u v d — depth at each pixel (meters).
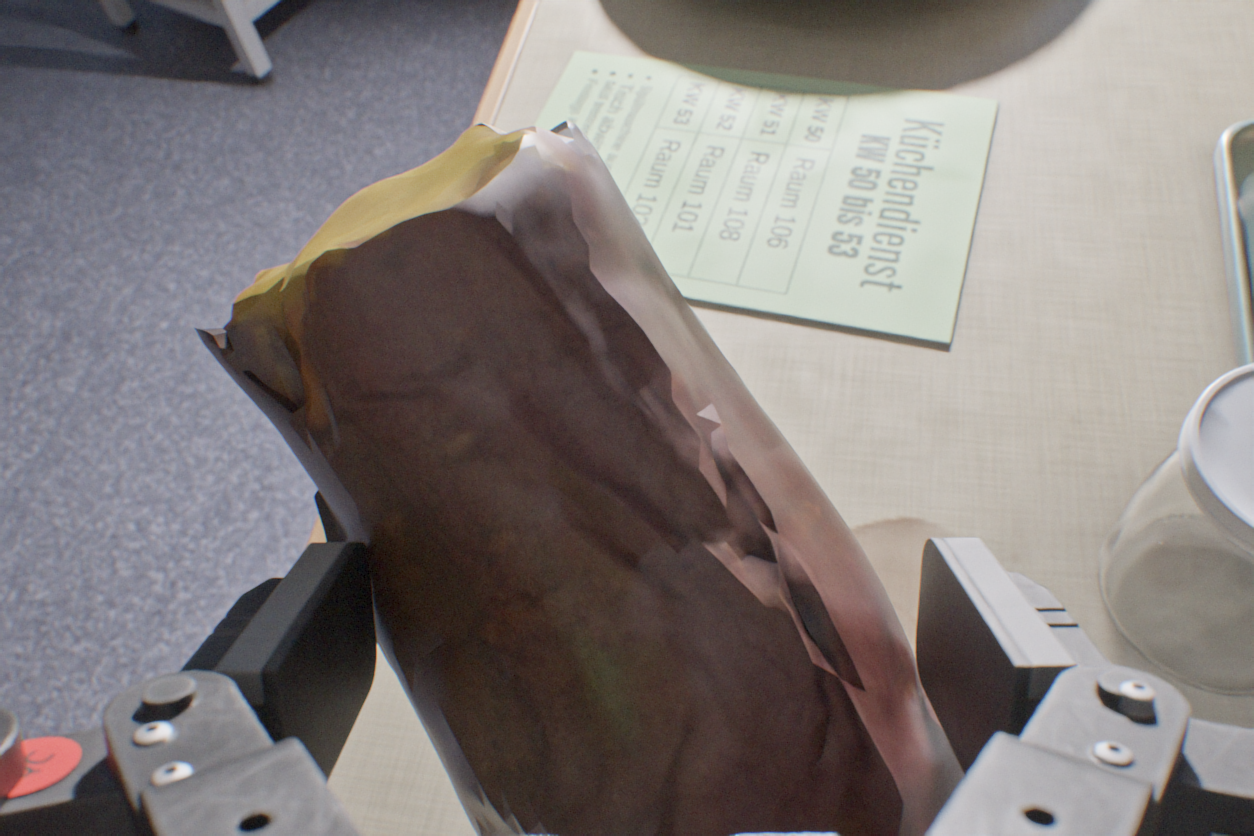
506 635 0.130
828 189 0.459
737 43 0.528
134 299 1.520
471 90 1.724
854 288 0.425
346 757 0.335
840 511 0.369
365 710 0.344
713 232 0.451
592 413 0.131
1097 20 0.511
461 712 0.137
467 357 0.129
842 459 0.381
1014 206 0.445
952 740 0.132
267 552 1.251
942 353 0.404
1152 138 0.460
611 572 0.126
